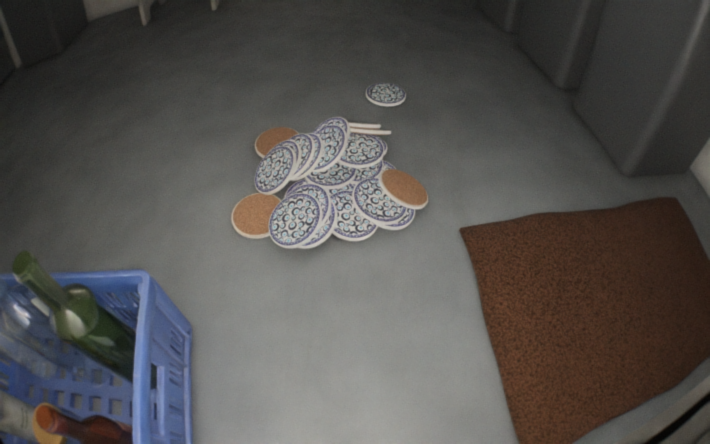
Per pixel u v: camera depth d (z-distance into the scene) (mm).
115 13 1485
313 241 616
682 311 541
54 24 1117
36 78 1099
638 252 637
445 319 561
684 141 698
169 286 573
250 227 648
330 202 633
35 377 413
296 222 624
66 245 605
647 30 585
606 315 551
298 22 1220
